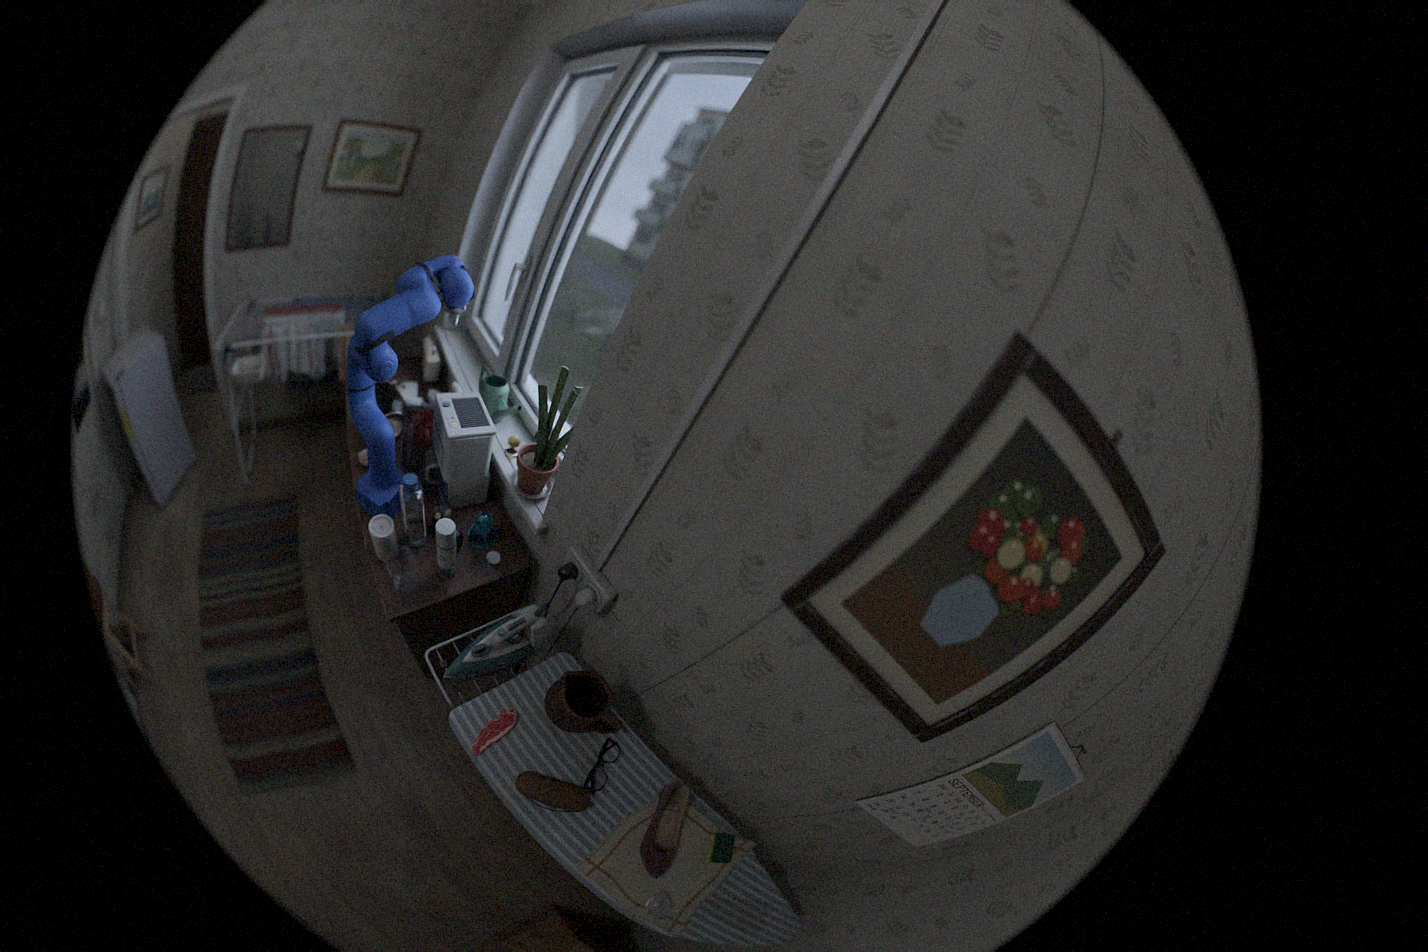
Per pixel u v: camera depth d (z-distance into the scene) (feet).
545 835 1.149
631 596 2.162
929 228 0.825
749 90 1.068
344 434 5.207
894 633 1.089
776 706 1.541
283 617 2.352
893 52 0.575
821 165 1.008
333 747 1.677
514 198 3.279
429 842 1.468
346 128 2.066
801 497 1.347
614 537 2.108
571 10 1.680
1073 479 0.590
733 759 1.816
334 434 5.035
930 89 0.575
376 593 3.704
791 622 1.440
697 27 1.310
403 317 1.667
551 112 2.652
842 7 0.561
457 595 2.286
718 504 1.619
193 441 2.156
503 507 3.194
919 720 0.966
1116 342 0.402
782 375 1.324
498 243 3.606
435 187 4.109
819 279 1.148
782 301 1.264
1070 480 0.599
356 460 2.519
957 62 0.409
